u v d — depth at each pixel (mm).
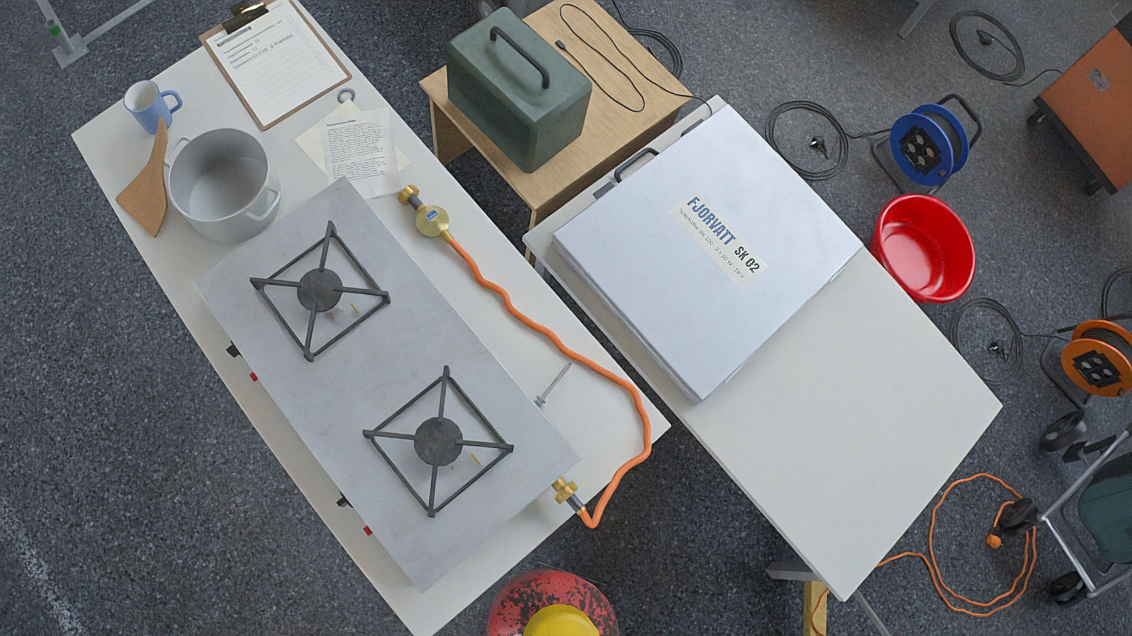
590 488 1291
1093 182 2543
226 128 1307
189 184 1355
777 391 1690
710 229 1739
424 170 1452
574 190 1905
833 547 1585
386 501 1161
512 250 1419
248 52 1493
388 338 1248
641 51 1960
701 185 1776
